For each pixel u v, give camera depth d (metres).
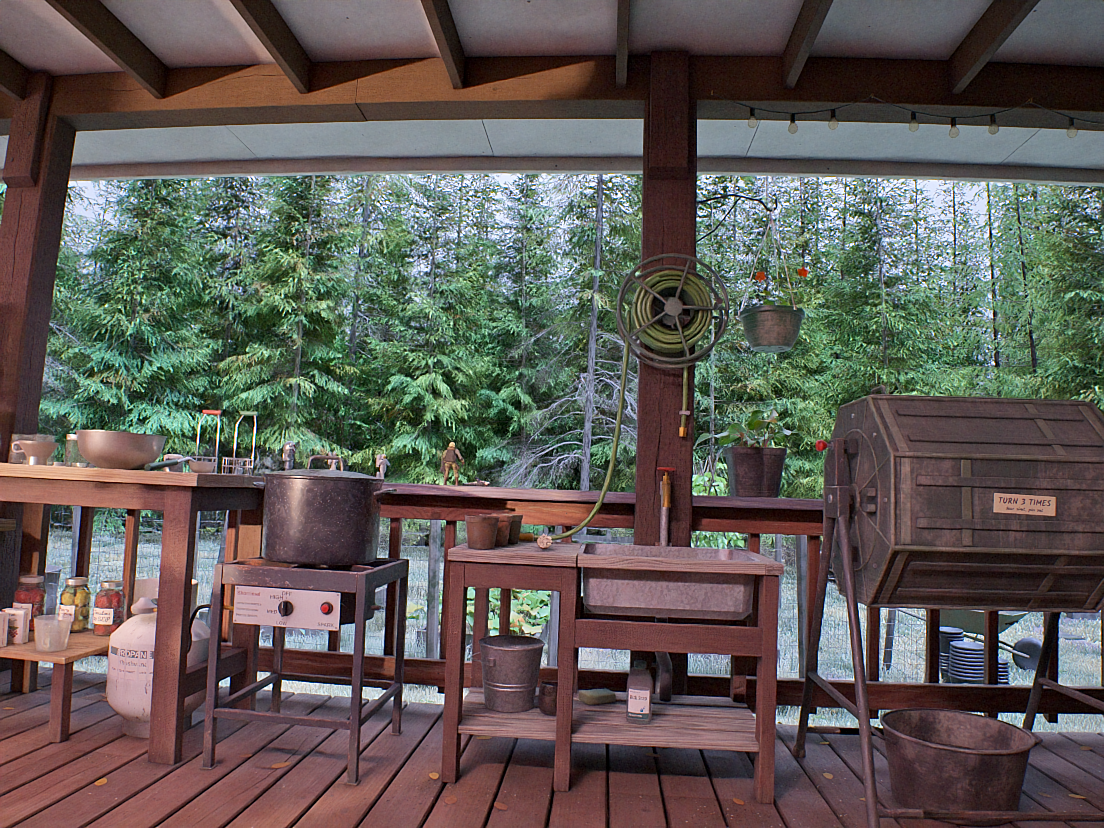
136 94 2.800
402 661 2.284
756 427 2.420
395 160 3.583
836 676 6.901
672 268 2.471
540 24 2.490
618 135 3.271
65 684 2.003
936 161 3.341
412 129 3.285
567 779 1.874
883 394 1.859
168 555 1.959
